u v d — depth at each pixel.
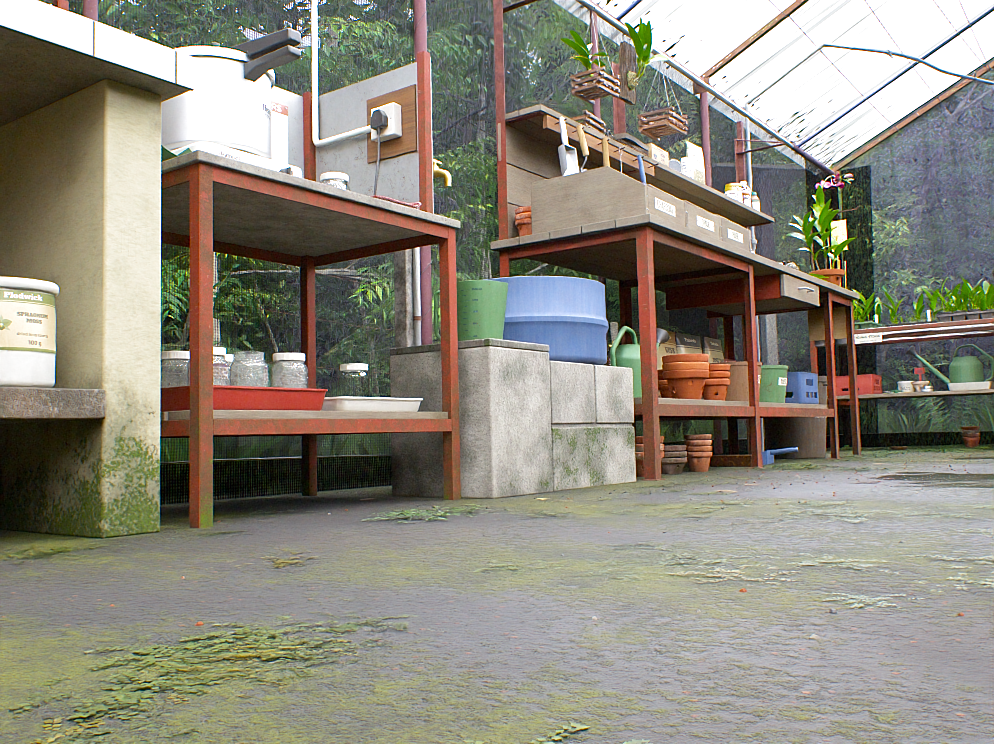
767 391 4.103
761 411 3.713
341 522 1.704
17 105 1.704
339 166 2.591
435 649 0.669
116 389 1.561
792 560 1.070
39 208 1.699
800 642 0.660
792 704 0.513
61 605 0.890
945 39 5.900
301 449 2.692
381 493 2.591
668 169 4.072
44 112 1.705
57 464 1.620
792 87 5.713
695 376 3.429
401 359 2.460
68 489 1.594
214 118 1.959
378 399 2.155
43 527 1.638
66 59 1.507
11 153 1.774
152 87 1.634
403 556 1.193
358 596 0.898
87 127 1.611
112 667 0.639
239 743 0.471
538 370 2.451
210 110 1.958
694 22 4.709
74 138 1.636
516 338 2.625
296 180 1.889
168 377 1.953
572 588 0.915
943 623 0.712
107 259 1.563
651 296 2.987
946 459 4.095
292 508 2.102
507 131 3.397
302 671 0.616
